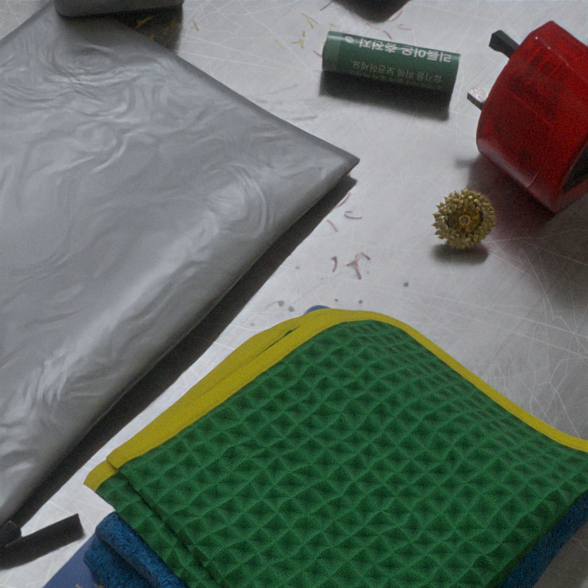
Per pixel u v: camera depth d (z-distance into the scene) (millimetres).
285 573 336
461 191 473
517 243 458
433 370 398
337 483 355
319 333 390
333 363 382
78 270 421
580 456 374
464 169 480
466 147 488
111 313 400
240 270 424
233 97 492
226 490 351
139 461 352
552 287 446
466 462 362
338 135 487
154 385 408
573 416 412
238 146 465
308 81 506
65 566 362
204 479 353
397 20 533
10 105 480
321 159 465
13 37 504
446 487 357
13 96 483
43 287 417
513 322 435
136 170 461
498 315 436
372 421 369
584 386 420
